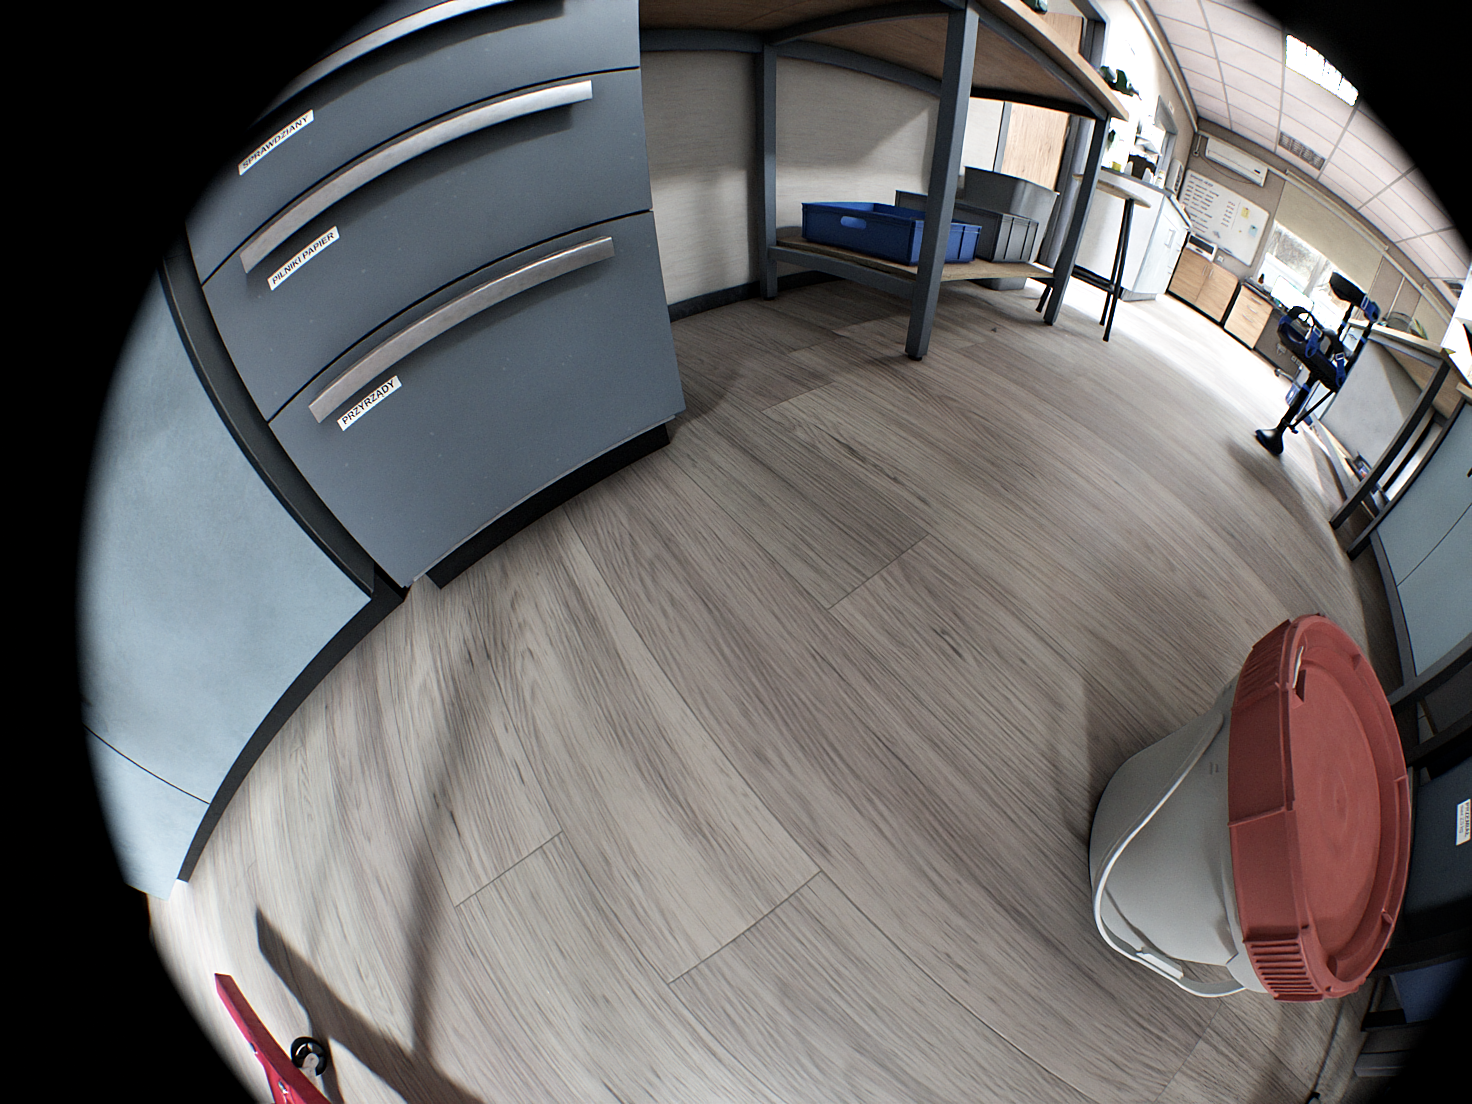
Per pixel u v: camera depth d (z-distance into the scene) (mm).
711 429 688
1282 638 184
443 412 319
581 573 517
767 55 419
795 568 529
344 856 262
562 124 175
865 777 396
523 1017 227
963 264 859
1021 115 1233
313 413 174
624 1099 194
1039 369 917
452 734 385
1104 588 531
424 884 281
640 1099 198
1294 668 167
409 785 341
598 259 309
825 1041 254
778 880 341
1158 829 250
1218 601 531
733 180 754
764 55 417
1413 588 311
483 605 485
